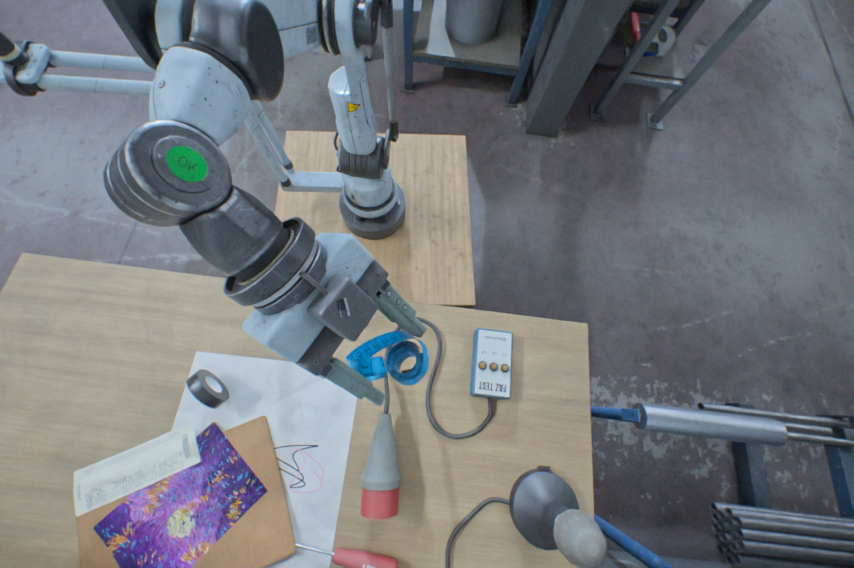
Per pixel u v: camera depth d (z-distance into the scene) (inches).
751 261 62.65
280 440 22.12
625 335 56.79
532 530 20.21
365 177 25.90
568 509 18.84
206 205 6.98
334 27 15.05
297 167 34.18
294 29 12.79
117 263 55.55
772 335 58.33
